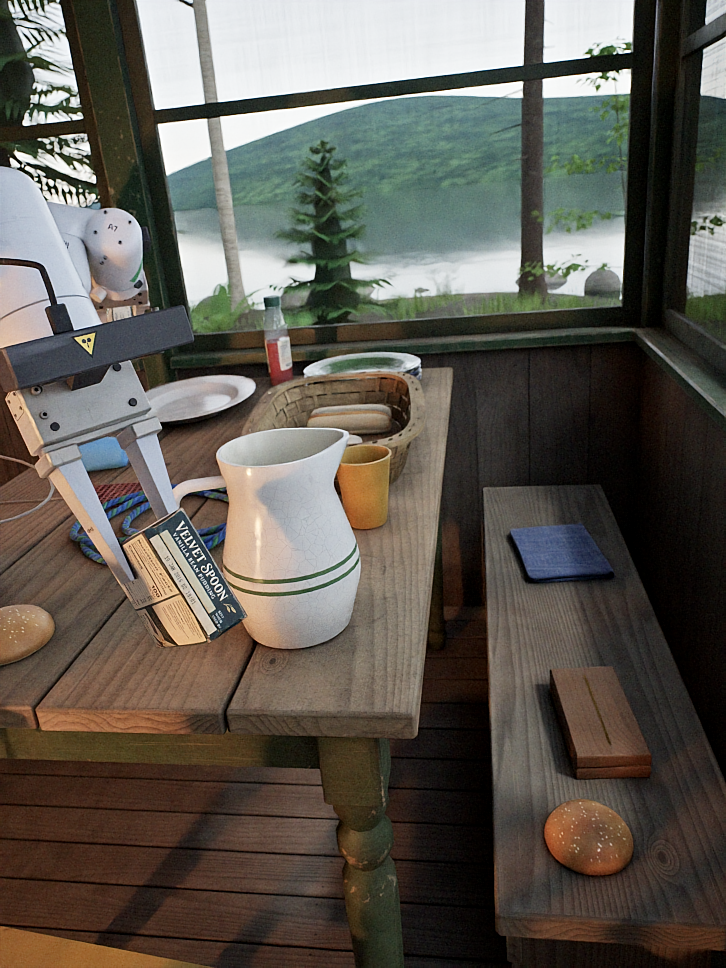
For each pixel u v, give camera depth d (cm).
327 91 172.8
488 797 148.2
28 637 75.1
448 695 178.7
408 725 62.0
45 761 169.8
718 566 128.5
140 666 71.7
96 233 98.5
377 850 73.8
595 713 97.0
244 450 73.5
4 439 216.1
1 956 76.6
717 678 131.0
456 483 201.3
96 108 178.2
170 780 161.4
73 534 99.3
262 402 127.9
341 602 70.9
